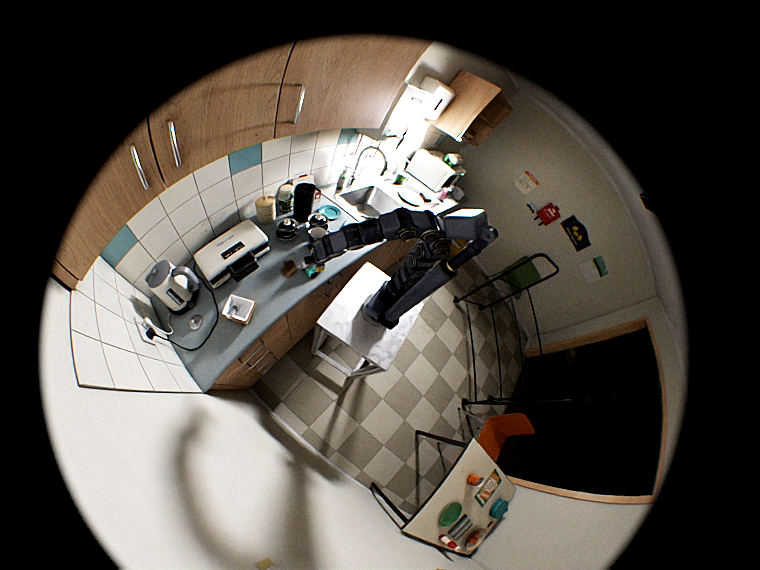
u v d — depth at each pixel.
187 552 0.094
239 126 0.159
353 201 1.109
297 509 0.487
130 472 0.109
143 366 0.307
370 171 1.068
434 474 1.778
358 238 0.357
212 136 0.136
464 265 2.458
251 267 0.680
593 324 1.458
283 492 0.526
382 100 0.257
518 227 1.685
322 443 1.534
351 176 0.924
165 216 0.350
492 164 1.252
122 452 0.116
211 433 0.460
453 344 2.109
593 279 1.216
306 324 1.273
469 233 0.286
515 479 1.315
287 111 0.189
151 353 0.381
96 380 0.114
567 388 3.224
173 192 0.298
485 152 1.168
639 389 2.095
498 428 1.558
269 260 0.761
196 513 0.181
